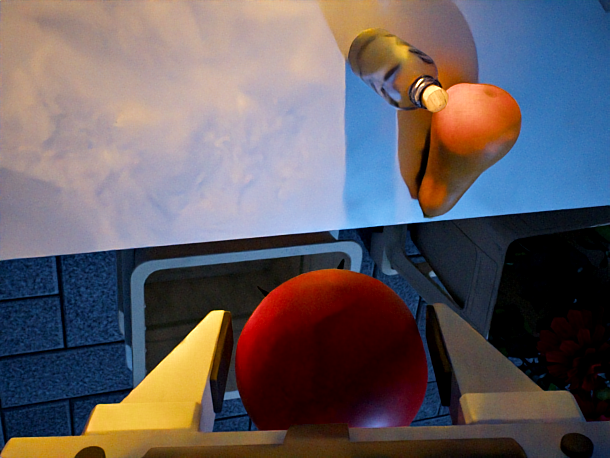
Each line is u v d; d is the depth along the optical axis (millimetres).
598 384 824
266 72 501
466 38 542
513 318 1004
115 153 494
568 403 160
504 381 172
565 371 837
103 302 1162
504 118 512
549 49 572
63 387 1218
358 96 535
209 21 471
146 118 489
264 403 194
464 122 511
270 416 194
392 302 202
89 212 509
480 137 510
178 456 127
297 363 188
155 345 896
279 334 193
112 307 1173
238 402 1371
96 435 149
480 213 634
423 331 1446
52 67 452
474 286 1017
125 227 524
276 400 191
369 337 191
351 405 186
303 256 941
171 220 534
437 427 146
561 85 594
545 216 981
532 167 628
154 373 182
